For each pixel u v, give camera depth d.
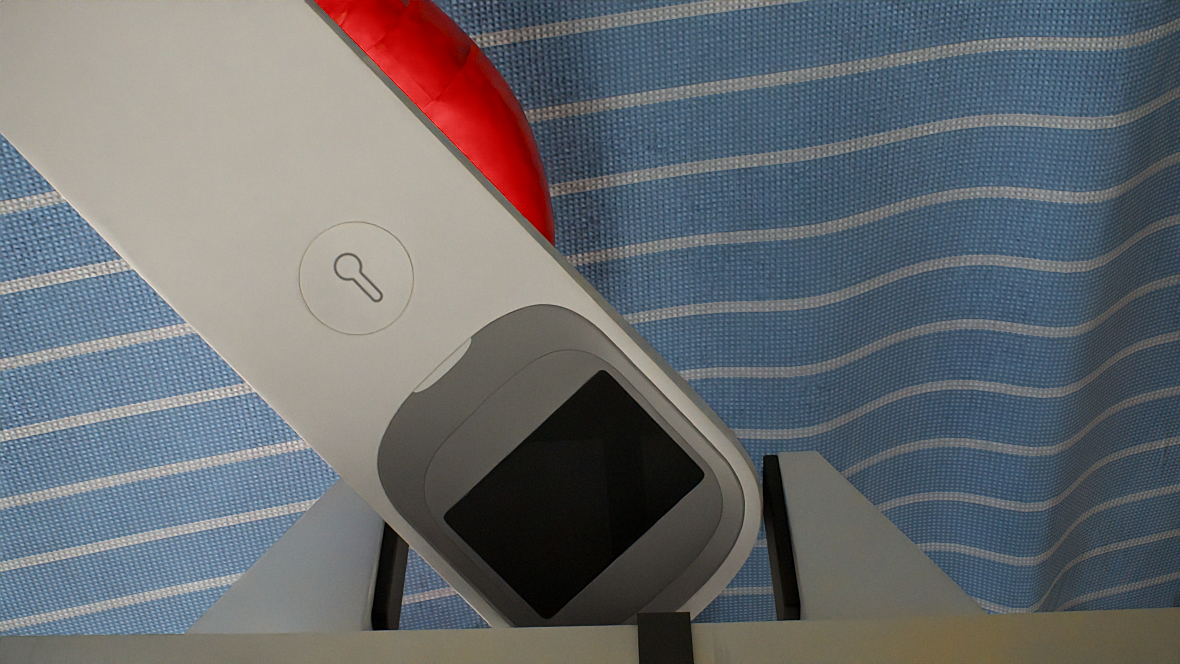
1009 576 0.558
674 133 0.440
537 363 0.223
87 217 0.217
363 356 0.221
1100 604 0.602
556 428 0.225
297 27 0.214
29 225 0.413
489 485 0.226
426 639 0.187
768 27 0.428
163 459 0.466
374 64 0.220
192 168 0.216
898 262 0.482
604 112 0.432
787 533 0.236
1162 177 0.484
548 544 0.227
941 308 0.498
